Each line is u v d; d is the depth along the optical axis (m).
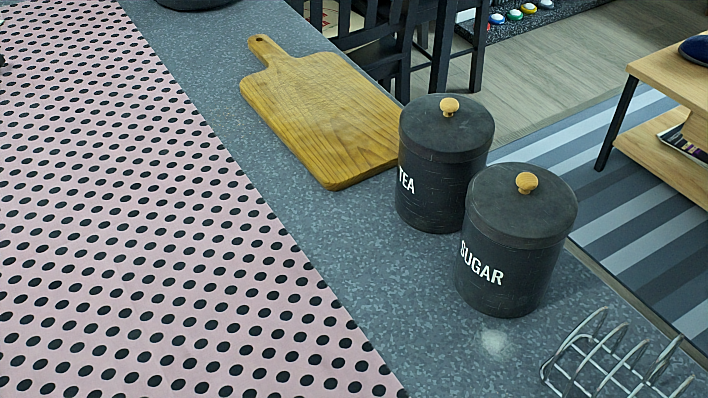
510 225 0.523
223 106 0.853
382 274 0.647
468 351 0.582
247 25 1.012
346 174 0.734
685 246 1.885
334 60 0.911
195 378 0.557
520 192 0.546
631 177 2.105
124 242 0.672
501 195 0.545
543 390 0.555
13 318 0.600
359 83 0.870
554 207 0.537
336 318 0.605
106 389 0.548
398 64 1.847
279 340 0.587
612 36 2.789
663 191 2.058
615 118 1.968
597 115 2.354
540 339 0.593
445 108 0.612
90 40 0.969
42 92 0.868
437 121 0.618
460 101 0.647
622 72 2.579
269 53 0.923
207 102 0.859
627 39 2.772
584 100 2.433
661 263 1.835
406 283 0.639
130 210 0.706
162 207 0.710
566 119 2.333
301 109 0.824
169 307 0.612
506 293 0.578
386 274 0.647
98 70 0.910
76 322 0.598
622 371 0.569
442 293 0.630
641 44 2.743
